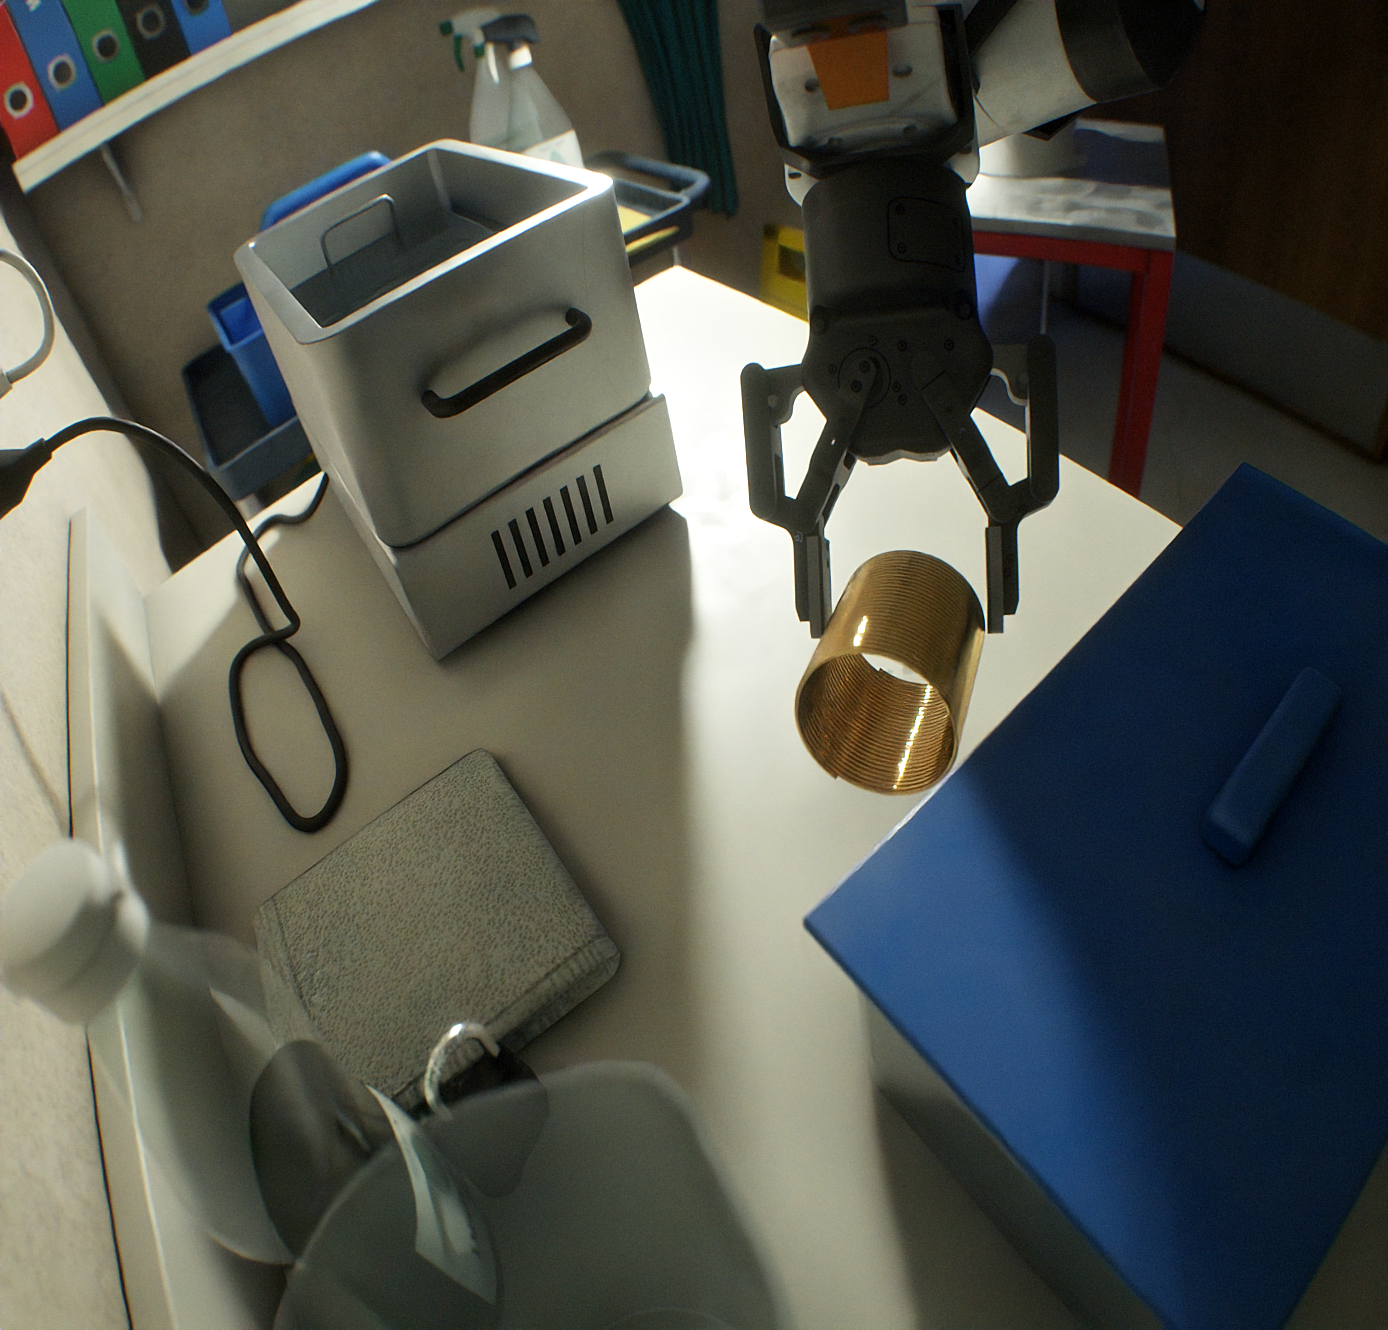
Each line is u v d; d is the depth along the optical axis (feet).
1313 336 5.706
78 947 0.480
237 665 1.828
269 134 3.556
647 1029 1.143
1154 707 0.907
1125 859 0.808
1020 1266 0.862
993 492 1.067
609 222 1.398
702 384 2.139
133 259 3.464
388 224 1.998
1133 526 1.523
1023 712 0.945
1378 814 0.756
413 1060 1.116
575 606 1.703
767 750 1.387
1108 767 0.876
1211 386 6.697
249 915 1.404
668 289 2.558
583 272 1.416
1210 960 0.723
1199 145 5.765
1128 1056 0.694
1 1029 0.771
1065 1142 0.665
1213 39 5.162
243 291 3.473
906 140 0.996
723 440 1.957
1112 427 6.573
